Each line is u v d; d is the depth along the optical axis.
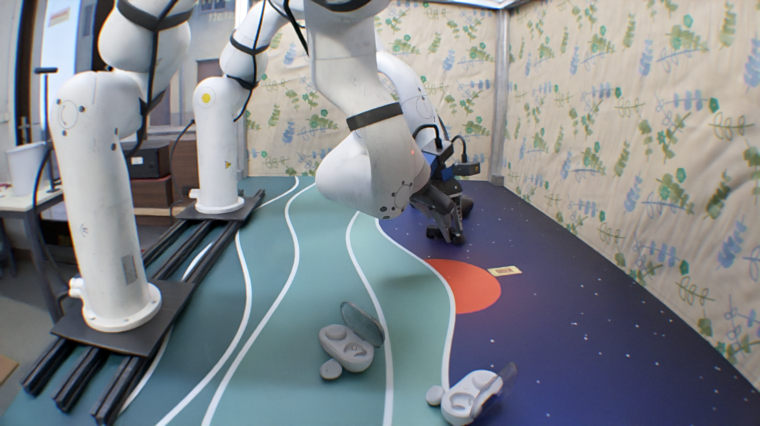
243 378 0.365
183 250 0.627
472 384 0.338
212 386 0.344
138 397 0.301
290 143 1.279
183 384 0.338
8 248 1.618
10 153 1.116
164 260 0.622
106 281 0.357
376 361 0.412
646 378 0.335
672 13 0.421
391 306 0.532
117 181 0.355
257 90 1.213
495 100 1.262
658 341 0.401
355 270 0.639
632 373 0.351
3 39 1.425
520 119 1.141
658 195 0.533
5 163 1.728
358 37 0.393
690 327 0.416
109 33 0.284
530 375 0.378
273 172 1.306
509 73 1.202
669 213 0.502
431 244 0.761
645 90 0.546
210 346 0.410
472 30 1.193
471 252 0.726
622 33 0.584
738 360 0.290
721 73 0.341
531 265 0.669
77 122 0.292
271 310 0.504
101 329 0.355
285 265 0.644
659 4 0.449
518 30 1.092
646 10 0.491
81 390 0.278
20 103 1.618
